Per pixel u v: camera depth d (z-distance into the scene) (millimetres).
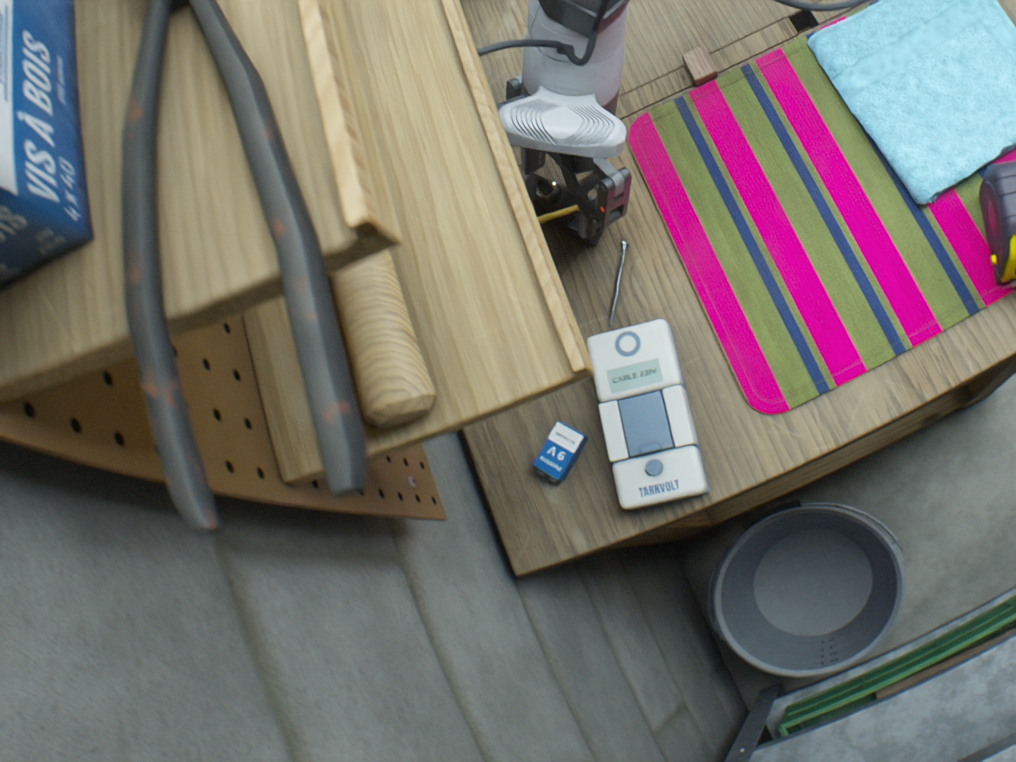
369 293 393
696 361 734
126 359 313
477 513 699
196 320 217
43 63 246
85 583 251
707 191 810
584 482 698
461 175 442
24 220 209
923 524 1319
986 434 1374
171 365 198
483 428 740
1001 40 803
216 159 235
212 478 325
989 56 796
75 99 256
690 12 915
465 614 560
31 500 252
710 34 897
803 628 1262
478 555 648
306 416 391
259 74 240
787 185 795
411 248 427
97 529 280
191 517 173
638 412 694
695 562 1373
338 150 218
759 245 772
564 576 807
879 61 819
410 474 520
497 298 405
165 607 287
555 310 388
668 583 1206
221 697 277
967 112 773
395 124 466
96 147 247
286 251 204
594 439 717
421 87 474
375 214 213
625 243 795
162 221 228
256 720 286
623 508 680
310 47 237
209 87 248
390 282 400
